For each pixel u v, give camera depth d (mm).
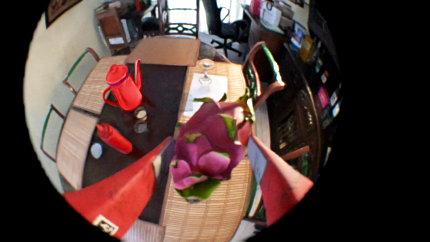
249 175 343
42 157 385
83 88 654
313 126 434
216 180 75
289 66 823
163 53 785
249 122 118
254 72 782
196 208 288
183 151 97
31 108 404
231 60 1890
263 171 51
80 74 1360
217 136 95
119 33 1419
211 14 1353
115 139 334
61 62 954
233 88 591
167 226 232
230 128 96
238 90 583
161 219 255
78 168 344
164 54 778
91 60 1547
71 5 737
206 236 182
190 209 286
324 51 453
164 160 79
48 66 724
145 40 914
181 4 2059
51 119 804
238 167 372
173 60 736
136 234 172
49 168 445
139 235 171
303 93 620
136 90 524
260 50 1246
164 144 88
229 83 611
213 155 84
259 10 1324
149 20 1809
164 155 80
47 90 749
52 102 846
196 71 671
